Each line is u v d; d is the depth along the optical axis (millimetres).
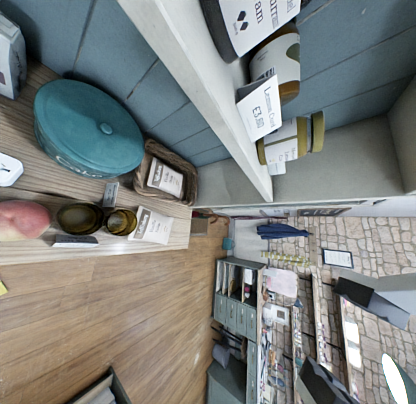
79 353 937
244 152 193
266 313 2034
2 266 703
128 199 436
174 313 1675
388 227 1822
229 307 2185
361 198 330
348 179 351
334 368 1833
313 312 1991
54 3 208
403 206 1337
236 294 2359
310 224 2328
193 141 505
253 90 167
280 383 1979
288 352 2138
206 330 2246
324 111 344
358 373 1712
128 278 1230
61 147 247
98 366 1023
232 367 2289
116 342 1130
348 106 326
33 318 779
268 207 1901
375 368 1644
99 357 1030
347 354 1640
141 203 473
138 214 445
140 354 1297
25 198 268
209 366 2271
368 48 228
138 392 1267
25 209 227
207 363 2235
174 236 598
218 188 599
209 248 2422
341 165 365
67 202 317
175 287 1705
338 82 279
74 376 912
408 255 1680
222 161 619
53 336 840
